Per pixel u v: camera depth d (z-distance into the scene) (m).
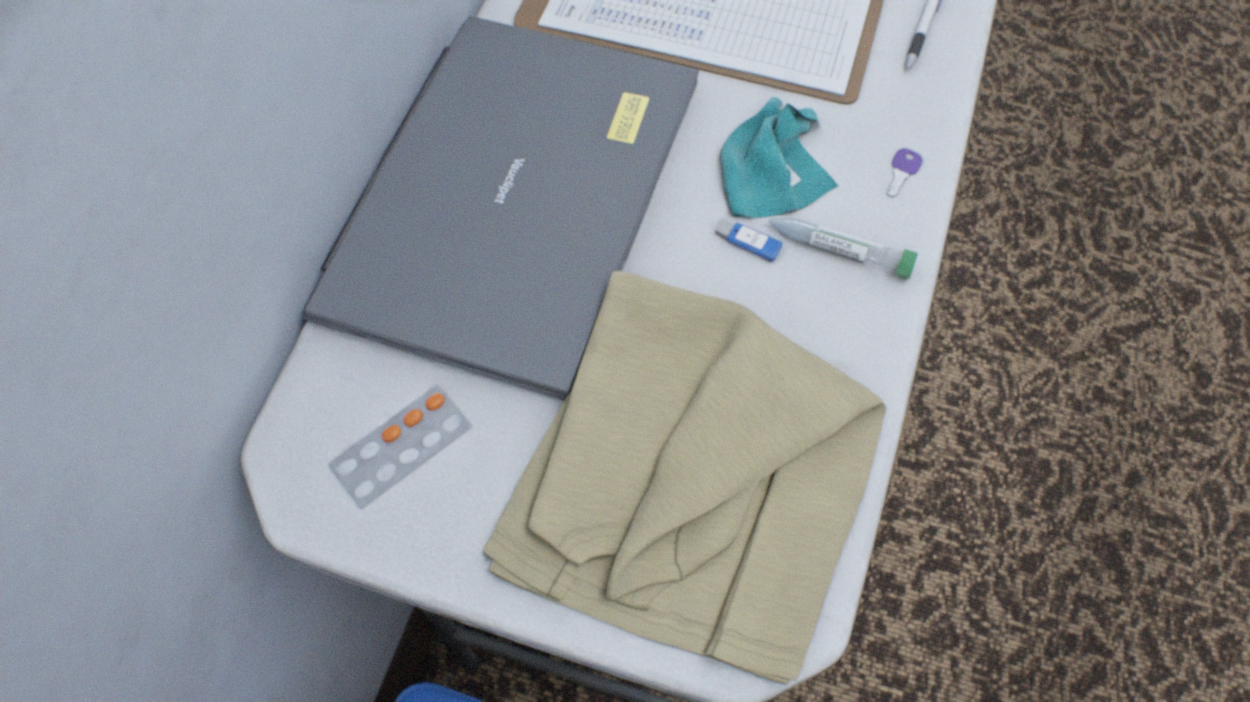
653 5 0.908
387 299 0.760
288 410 0.742
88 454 0.577
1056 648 1.373
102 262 0.542
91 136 0.504
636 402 0.717
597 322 0.736
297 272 0.764
